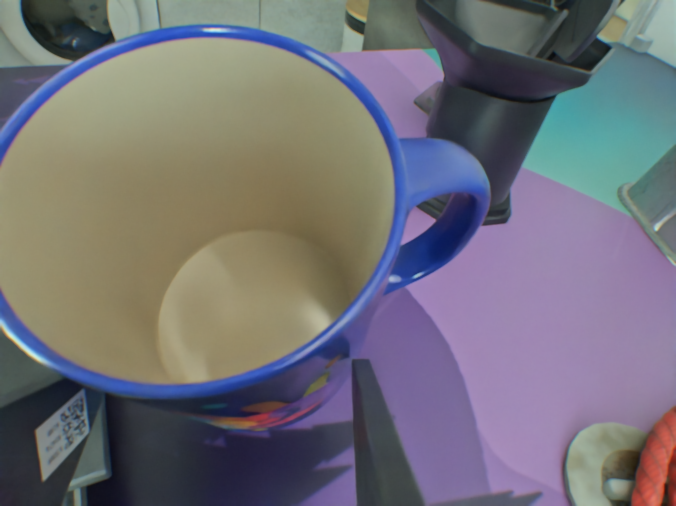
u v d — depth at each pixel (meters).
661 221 0.342
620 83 0.557
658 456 0.193
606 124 0.472
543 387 0.241
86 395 0.109
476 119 0.275
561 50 0.235
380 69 0.496
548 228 0.337
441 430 0.217
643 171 0.413
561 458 0.215
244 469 0.194
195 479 0.189
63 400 0.100
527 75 0.237
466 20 0.306
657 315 0.288
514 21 0.308
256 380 0.072
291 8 1.920
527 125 0.276
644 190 0.360
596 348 0.263
